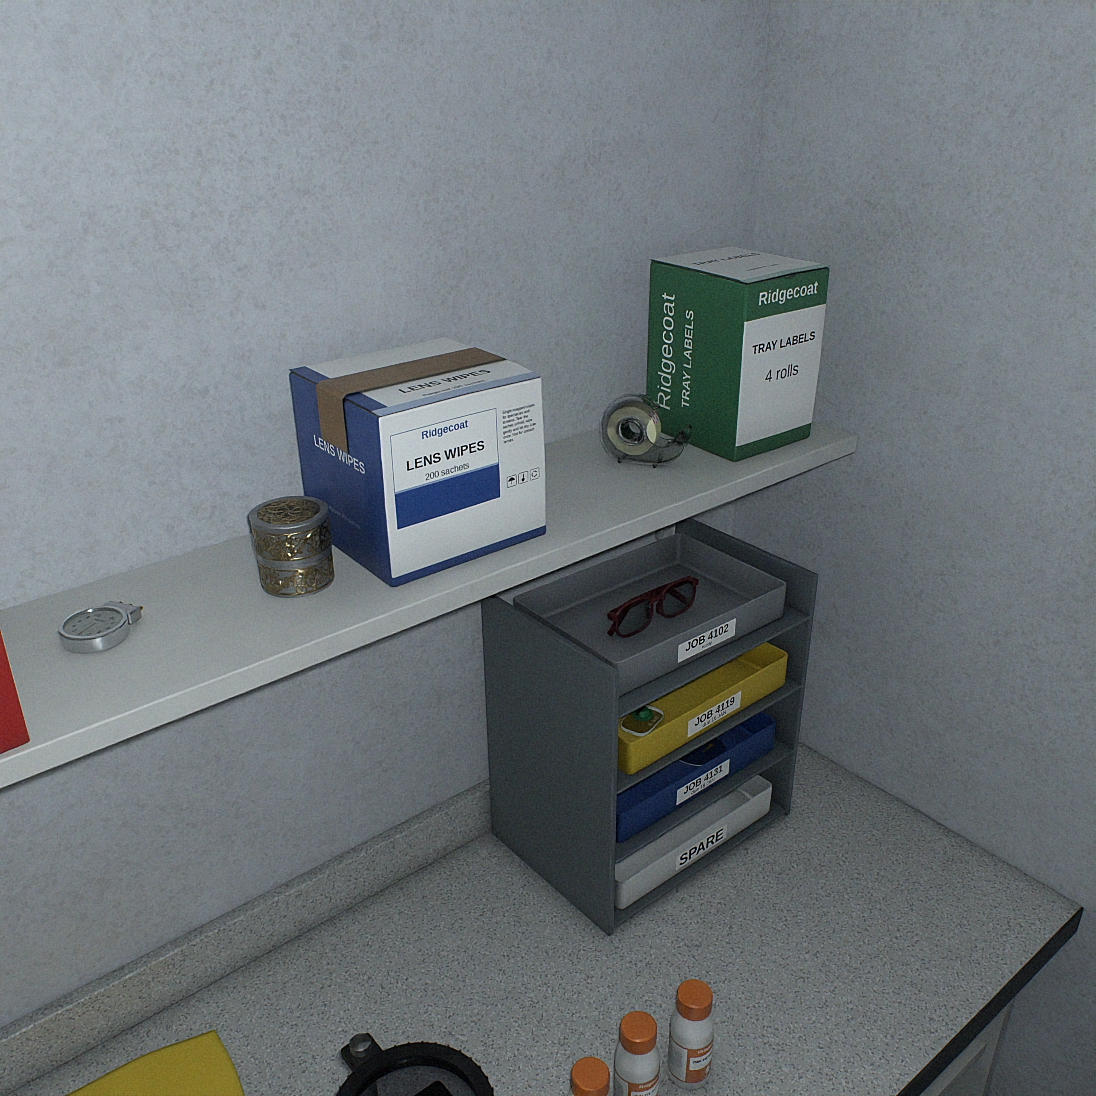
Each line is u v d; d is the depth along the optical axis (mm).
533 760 1199
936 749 1322
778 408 1147
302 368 931
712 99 1183
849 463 1297
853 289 1218
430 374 903
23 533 857
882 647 1342
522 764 1222
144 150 815
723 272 1092
